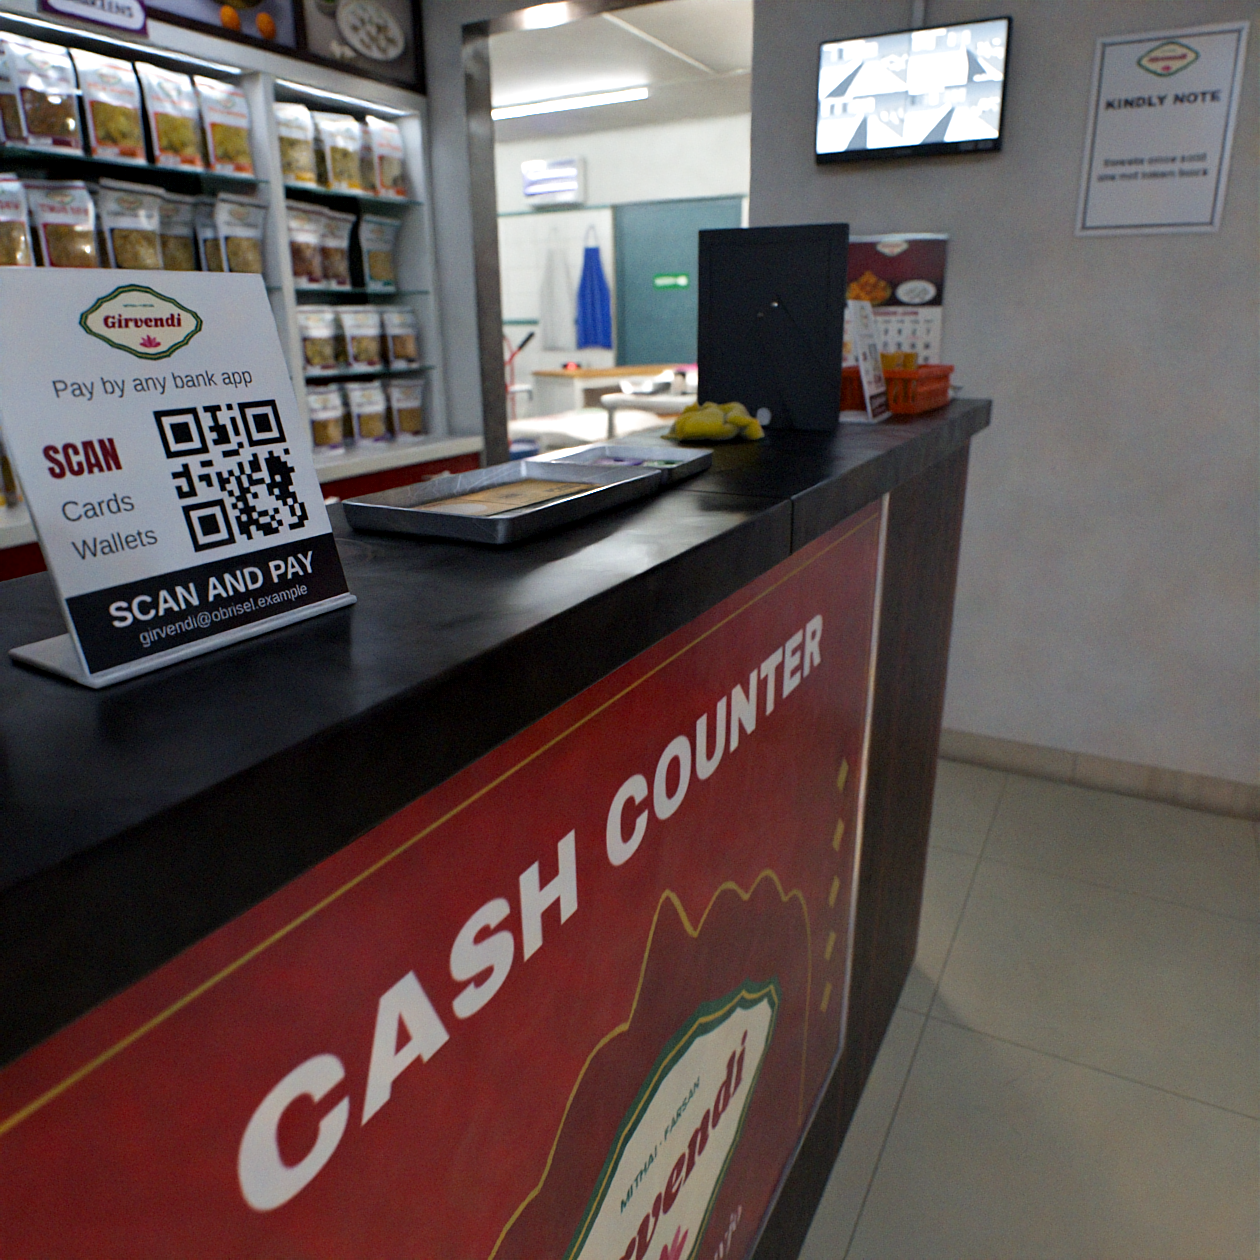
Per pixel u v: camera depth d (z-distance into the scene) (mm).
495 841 424
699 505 638
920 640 1350
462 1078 428
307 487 409
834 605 884
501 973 445
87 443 331
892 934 1522
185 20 2132
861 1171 1373
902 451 945
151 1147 278
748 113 6355
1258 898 2001
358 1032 358
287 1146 331
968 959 1832
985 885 2072
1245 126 1929
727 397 1100
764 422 1088
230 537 376
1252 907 1971
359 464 2652
